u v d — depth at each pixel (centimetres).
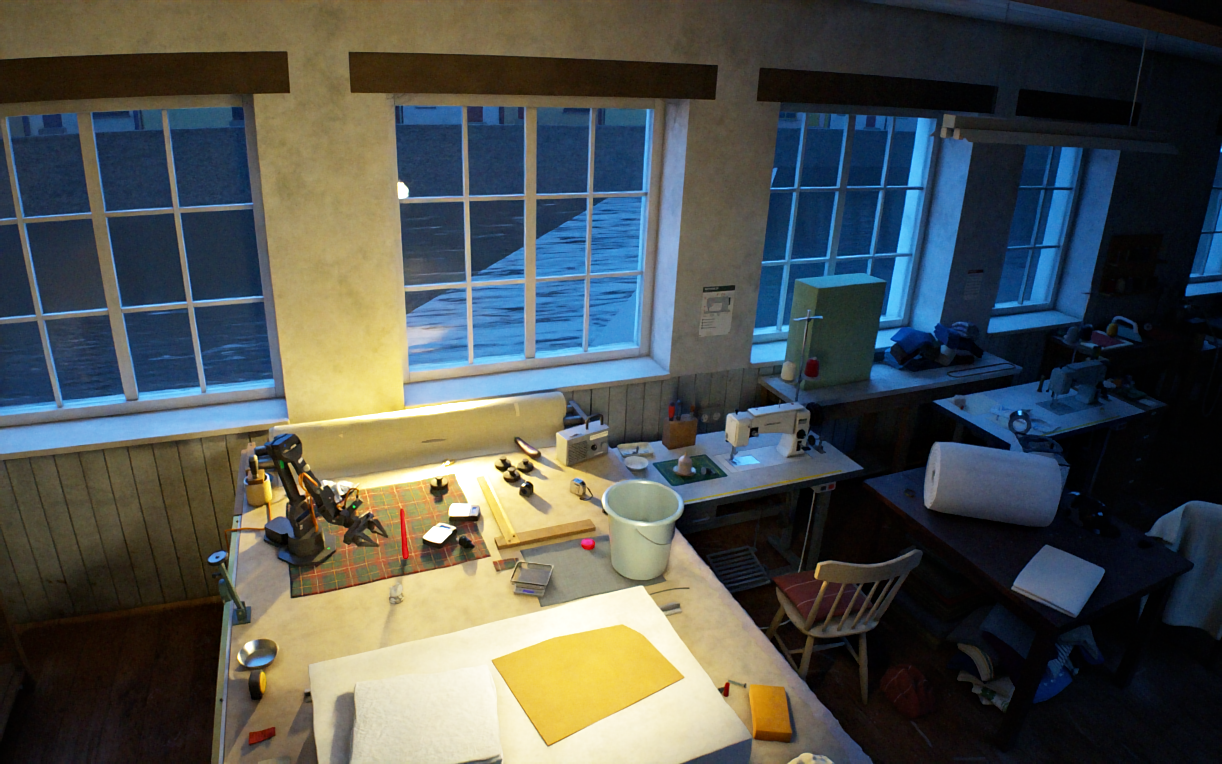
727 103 373.1
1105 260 531.2
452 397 374.5
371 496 298.5
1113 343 504.1
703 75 363.1
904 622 357.8
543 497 302.7
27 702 284.0
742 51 366.2
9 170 291.0
